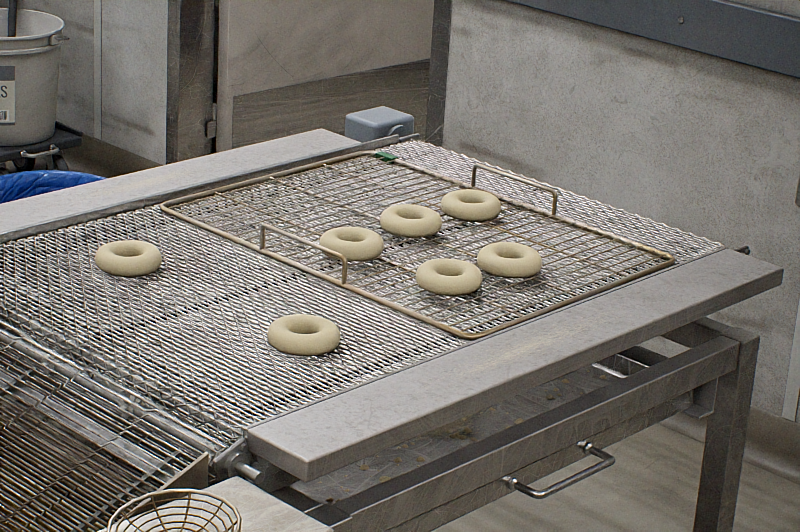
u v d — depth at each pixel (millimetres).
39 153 5187
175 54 5096
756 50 3726
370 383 1958
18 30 5376
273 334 2048
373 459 2159
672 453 3980
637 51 3970
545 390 2365
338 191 2582
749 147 3821
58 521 1830
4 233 2314
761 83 3765
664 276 2308
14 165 5486
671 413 2316
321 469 1799
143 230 2389
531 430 2071
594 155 4121
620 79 4020
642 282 2284
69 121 5538
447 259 2265
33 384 2029
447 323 2231
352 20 5443
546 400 2341
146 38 5179
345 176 2647
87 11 5348
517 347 2071
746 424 2415
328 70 5437
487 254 2293
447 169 2711
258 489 1787
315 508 1871
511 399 2338
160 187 2513
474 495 2048
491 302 2209
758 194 3832
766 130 3782
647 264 2382
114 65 5314
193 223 2410
